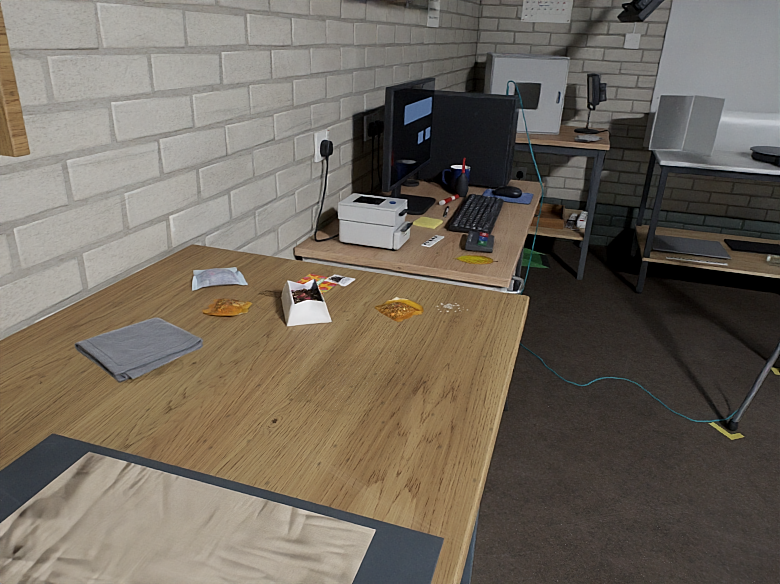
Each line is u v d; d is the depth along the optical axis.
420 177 2.559
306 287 1.006
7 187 0.838
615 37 3.720
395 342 0.891
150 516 0.555
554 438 2.161
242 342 0.874
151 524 0.546
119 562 0.507
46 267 0.924
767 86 3.563
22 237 0.874
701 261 3.314
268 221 1.574
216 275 1.054
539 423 2.241
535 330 2.950
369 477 0.620
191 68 1.182
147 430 0.678
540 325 3.003
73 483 0.591
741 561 1.685
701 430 2.242
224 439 0.668
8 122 0.558
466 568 1.254
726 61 3.580
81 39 0.920
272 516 0.560
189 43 1.166
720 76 3.615
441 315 0.982
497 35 3.919
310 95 1.705
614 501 1.879
